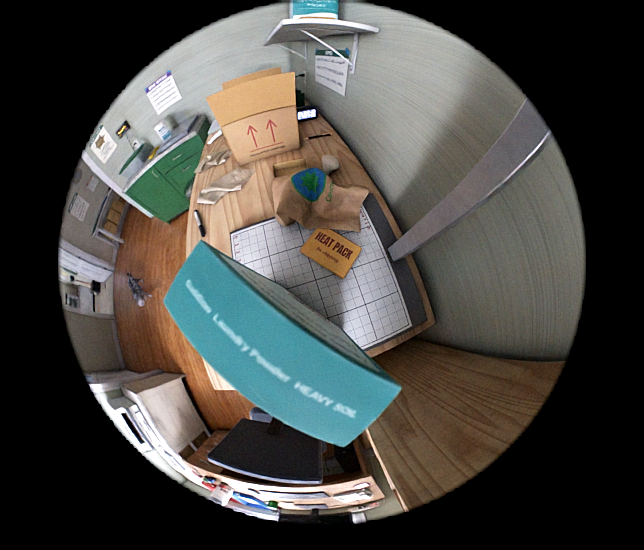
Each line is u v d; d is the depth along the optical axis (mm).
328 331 156
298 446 327
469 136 132
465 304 268
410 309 360
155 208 1069
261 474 140
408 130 260
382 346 351
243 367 80
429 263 378
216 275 96
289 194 359
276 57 495
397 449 97
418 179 314
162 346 1025
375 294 369
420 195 331
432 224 221
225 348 83
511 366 93
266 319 89
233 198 461
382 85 225
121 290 1128
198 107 665
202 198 446
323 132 574
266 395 75
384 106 276
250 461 191
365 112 360
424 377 253
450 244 286
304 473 175
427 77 110
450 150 189
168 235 1389
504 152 57
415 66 105
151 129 499
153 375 743
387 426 158
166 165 771
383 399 75
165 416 390
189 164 925
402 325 349
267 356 83
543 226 58
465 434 54
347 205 410
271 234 406
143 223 1450
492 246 176
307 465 218
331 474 523
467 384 149
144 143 560
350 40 136
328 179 373
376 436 143
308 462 234
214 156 533
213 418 847
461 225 240
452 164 203
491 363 146
